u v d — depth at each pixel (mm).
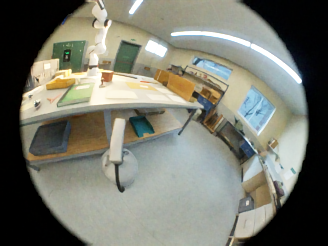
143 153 1022
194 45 2215
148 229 242
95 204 248
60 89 181
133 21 1044
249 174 915
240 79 1682
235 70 1711
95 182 432
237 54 1055
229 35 590
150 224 301
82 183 323
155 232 222
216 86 2297
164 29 1588
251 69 1073
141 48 2609
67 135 392
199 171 1087
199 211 499
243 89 1705
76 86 265
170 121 1544
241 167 1518
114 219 221
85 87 302
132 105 437
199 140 1816
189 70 3288
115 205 357
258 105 1371
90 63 417
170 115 1739
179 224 338
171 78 1061
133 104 436
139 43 2330
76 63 996
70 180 237
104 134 743
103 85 434
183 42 2343
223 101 2467
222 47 1276
